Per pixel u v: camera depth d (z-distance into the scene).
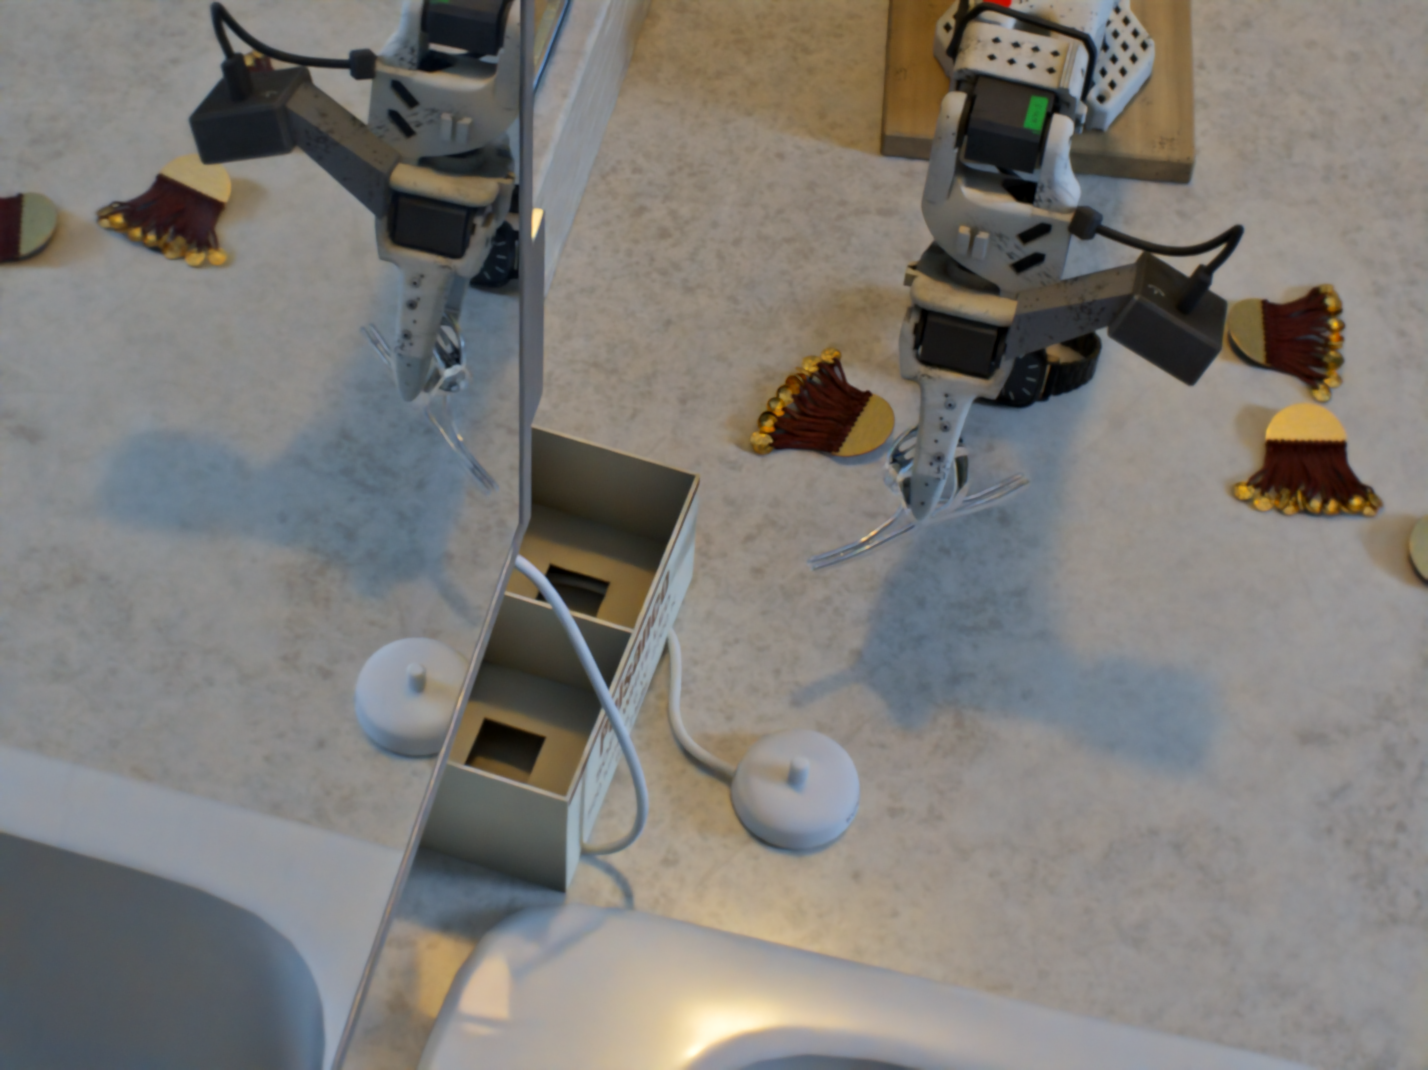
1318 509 1.501
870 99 1.652
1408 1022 1.340
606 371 1.543
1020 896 1.376
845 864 1.385
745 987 1.334
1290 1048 1.333
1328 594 1.474
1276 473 1.513
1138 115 1.625
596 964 1.340
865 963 1.344
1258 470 1.516
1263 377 1.549
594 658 1.386
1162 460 1.518
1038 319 1.313
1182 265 1.591
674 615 1.452
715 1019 1.325
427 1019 1.335
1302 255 1.596
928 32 1.656
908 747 1.421
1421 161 1.636
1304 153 1.637
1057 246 1.320
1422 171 1.632
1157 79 1.641
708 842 1.390
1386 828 1.399
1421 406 1.541
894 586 1.472
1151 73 1.643
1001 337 1.331
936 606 1.466
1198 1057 1.317
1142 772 1.415
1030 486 1.508
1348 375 1.551
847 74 1.662
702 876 1.380
